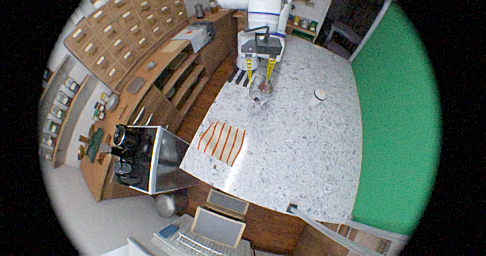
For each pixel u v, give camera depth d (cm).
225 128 74.4
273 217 118.6
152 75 83.4
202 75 181.5
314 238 79.2
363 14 163.8
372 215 33.8
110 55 53.2
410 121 25.6
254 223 117.0
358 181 60.0
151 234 61.7
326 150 70.4
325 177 64.1
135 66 85.1
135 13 51.4
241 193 63.8
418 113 19.3
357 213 46.4
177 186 84.2
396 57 32.6
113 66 60.8
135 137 59.1
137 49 75.9
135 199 93.3
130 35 61.0
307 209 57.8
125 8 40.0
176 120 143.1
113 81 66.8
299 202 60.0
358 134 73.1
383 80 51.3
